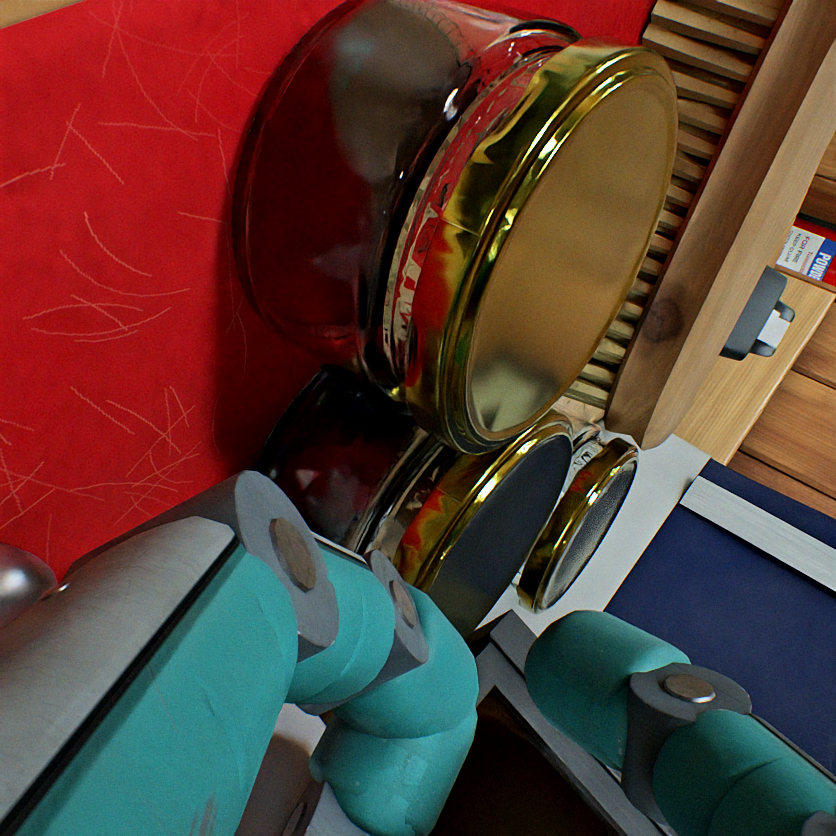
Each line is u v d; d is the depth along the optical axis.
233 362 0.166
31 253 0.115
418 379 0.128
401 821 0.098
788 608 0.392
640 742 0.099
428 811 0.101
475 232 0.112
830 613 0.390
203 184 0.135
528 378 0.155
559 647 0.115
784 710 0.359
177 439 0.163
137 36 0.111
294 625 0.058
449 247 0.114
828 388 0.727
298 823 0.099
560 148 0.113
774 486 0.655
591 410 0.456
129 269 0.131
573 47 0.120
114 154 0.118
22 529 0.140
